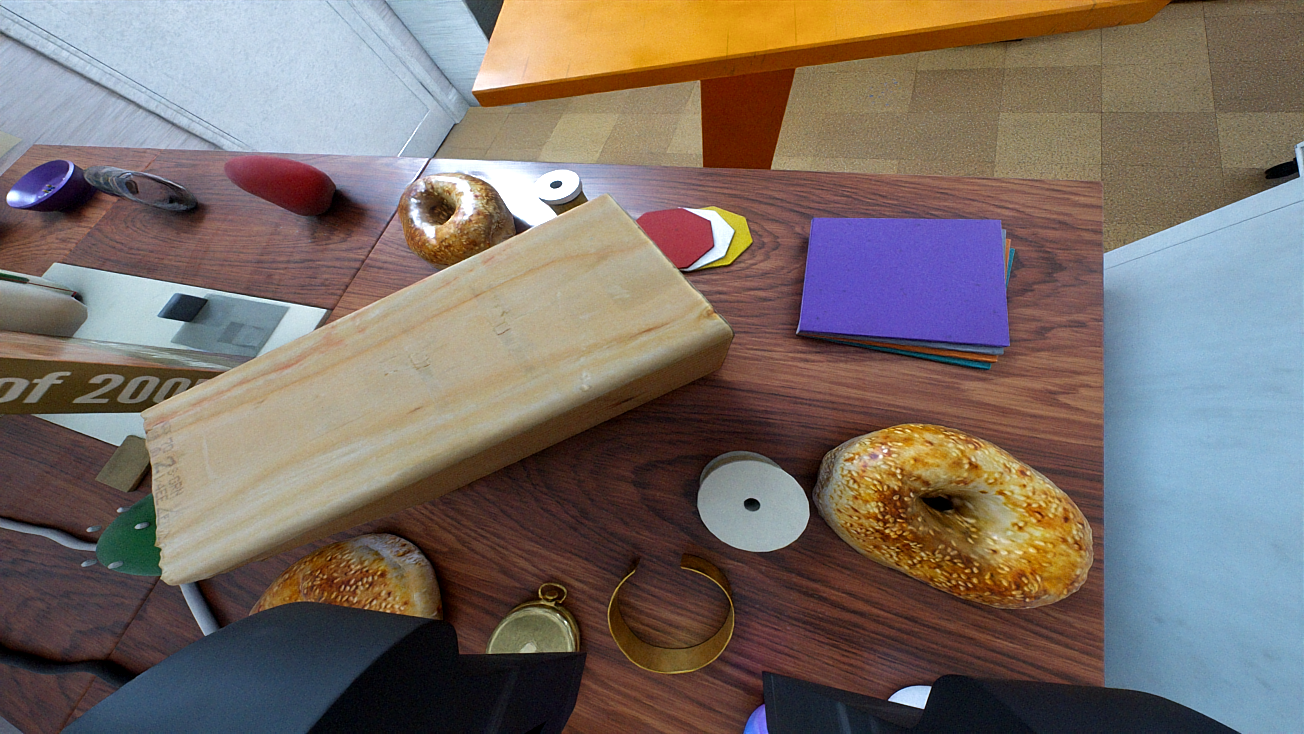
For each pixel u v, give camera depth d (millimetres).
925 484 110
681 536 146
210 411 98
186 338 235
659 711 129
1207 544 137
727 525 119
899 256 156
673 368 94
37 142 646
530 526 158
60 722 166
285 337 219
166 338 238
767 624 132
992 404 143
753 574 138
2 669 180
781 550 139
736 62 183
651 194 209
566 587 148
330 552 145
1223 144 876
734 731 123
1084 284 152
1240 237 155
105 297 265
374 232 240
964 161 983
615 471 160
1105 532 171
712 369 149
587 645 139
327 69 1008
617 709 131
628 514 153
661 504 152
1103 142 932
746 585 137
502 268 97
